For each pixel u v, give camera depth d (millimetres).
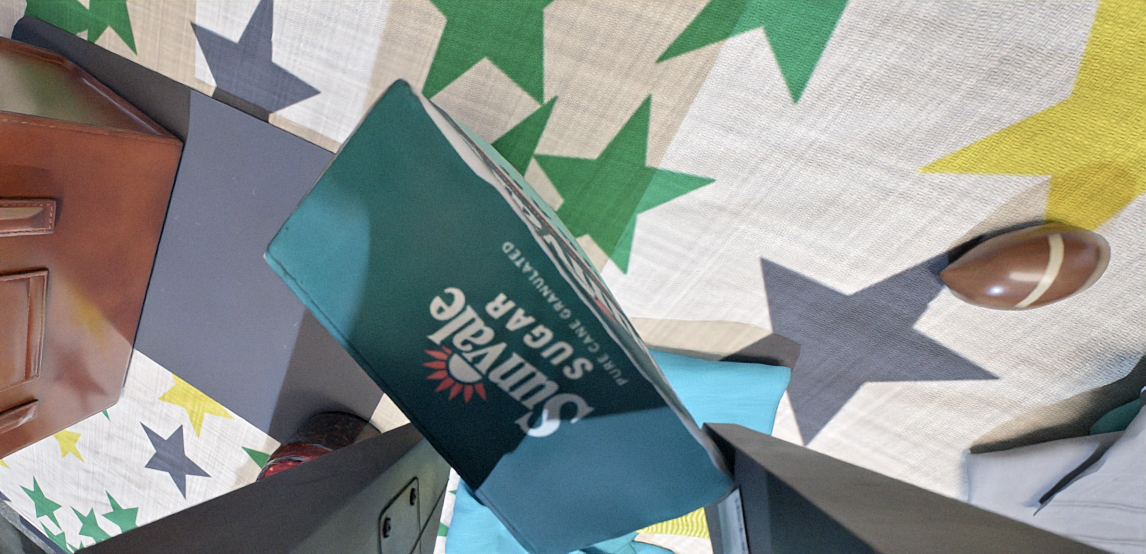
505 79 194
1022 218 148
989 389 166
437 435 86
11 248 220
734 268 185
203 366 347
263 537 50
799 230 172
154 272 330
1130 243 140
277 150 250
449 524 306
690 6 162
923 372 172
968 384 168
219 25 240
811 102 158
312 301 84
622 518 79
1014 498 170
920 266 162
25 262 232
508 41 189
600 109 184
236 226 282
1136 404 149
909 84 147
